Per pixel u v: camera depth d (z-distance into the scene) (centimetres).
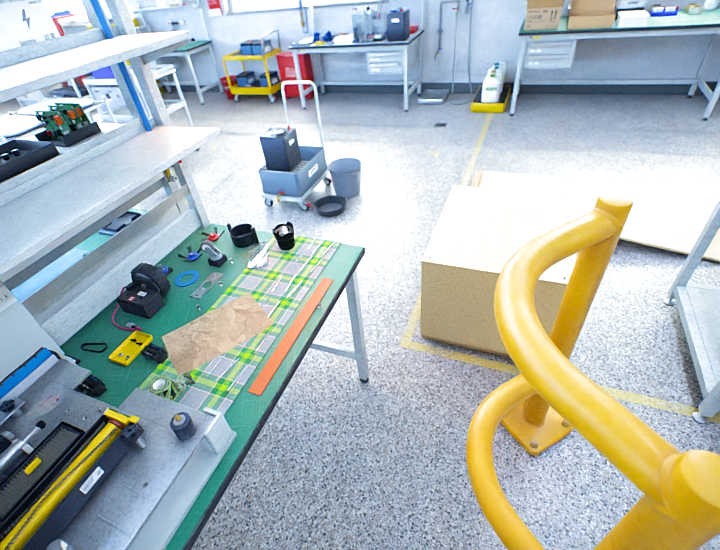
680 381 175.6
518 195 204.9
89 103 325.2
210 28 586.0
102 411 84.2
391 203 319.4
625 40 417.4
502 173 314.8
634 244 249.1
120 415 83.0
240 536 147.5
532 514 142.7
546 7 369.0
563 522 139.8
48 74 83.2
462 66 490.8
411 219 298.4
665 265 231.9
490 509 110.5
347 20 508.1
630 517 62.9
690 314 185.7
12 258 82.4
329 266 139.5
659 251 241.7
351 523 146.8
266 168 317.2
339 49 465.0
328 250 146.3
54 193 105.0
